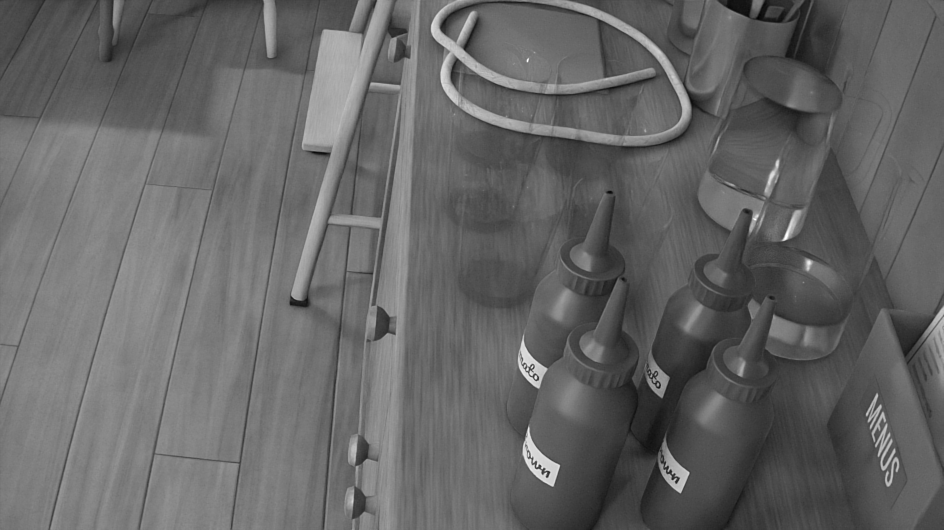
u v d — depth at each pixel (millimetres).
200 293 2267
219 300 2262
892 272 1078
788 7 1222
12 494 1872
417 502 834
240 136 2634
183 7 3001
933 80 1014
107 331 2160
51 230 2327
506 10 1338
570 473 781
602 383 740
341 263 2387
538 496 805
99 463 1949
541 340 830
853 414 901
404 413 889
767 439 928
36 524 1841
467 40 1264
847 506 892
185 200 2452
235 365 2153
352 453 1268
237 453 2014
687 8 1304
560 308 811
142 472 1952
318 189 2541
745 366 749
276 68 2849
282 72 2840
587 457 771
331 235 2442
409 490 840
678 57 1327
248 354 2177
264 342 2204
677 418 789
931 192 1009
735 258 801
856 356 1015
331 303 2303
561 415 755
